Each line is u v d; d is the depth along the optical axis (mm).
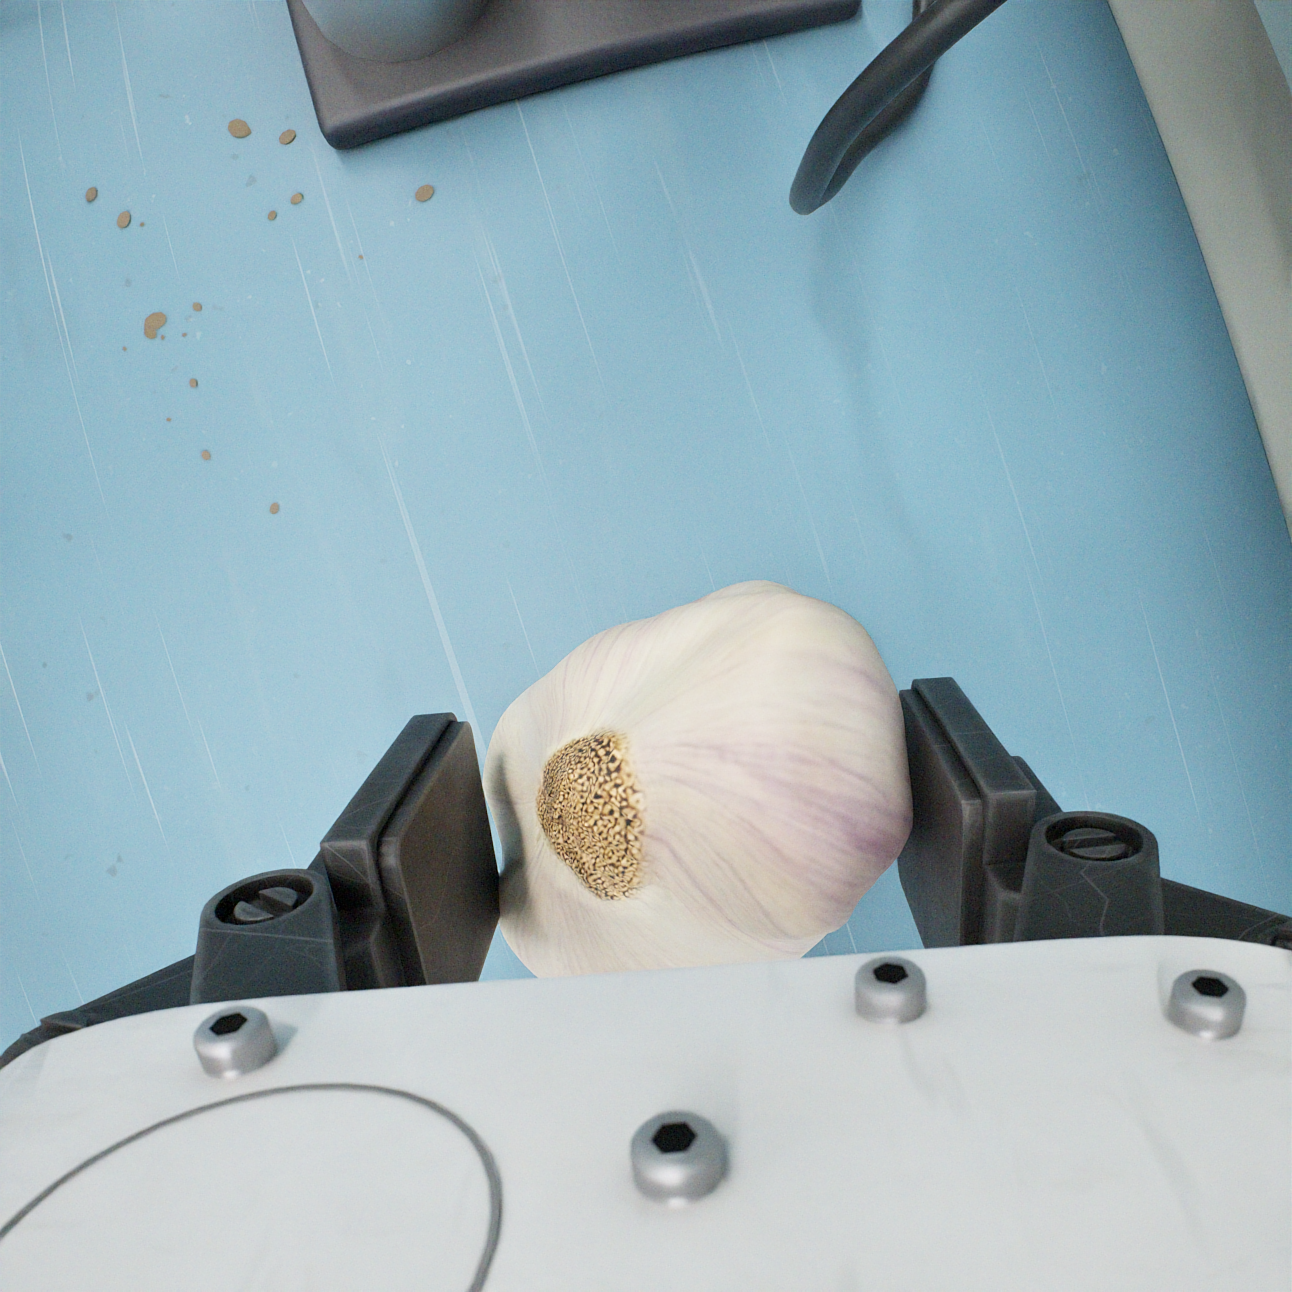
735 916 118
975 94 250
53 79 224
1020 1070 53
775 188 246
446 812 119
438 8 208
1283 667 269
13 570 233
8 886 237
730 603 121
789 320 249
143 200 230
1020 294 255
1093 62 253
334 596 242
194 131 230
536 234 241
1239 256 263
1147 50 257
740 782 110
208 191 231
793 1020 59
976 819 102
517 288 242
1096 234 256
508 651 247
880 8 246
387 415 240
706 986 64
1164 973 63
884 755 116
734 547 251
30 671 235
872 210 249
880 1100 51
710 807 112
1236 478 264
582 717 129
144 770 240
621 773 116
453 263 239
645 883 121
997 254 253
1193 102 259
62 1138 52
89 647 236
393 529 242
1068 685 263
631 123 242
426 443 242
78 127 226
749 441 250
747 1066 55
